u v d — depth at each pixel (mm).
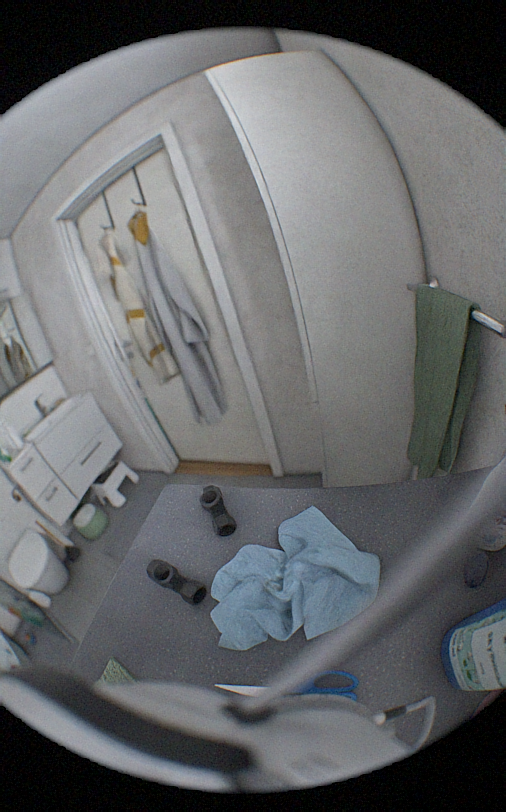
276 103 216
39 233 885
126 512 1573
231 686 122
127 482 1896
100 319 1262
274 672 134
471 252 202
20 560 748
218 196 715
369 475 808
